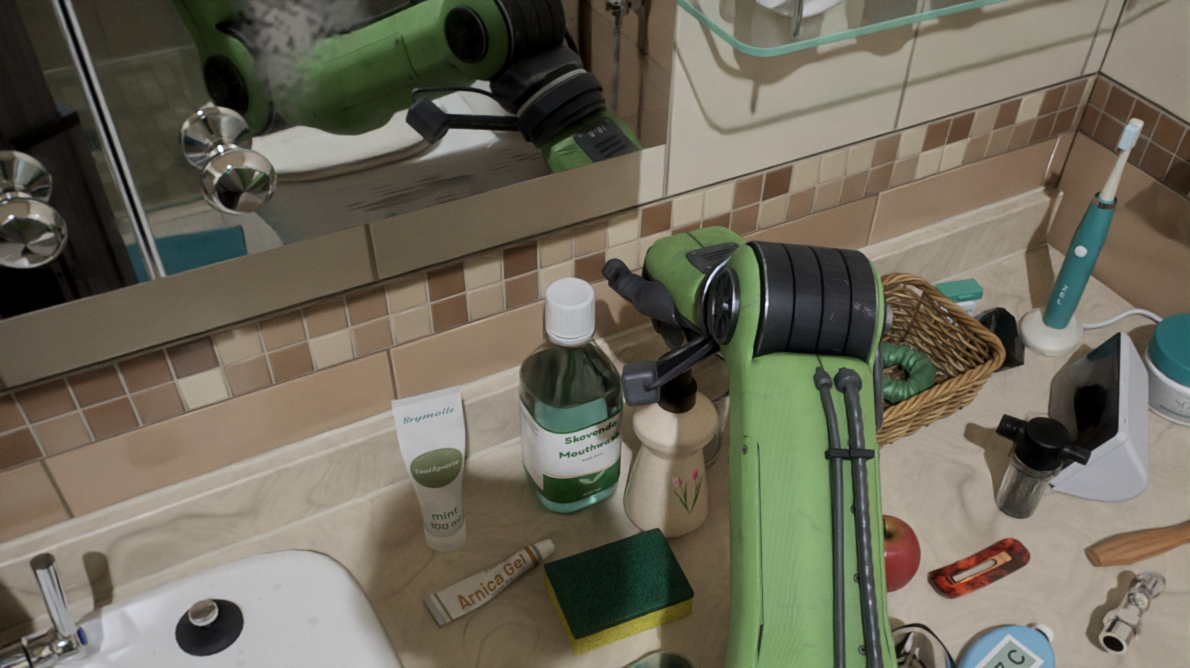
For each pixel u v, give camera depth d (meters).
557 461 0.852
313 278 0.763
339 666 0.766
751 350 0.494
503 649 0.809
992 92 1.039
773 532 0.469
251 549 0.863
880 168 1.022
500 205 0.810
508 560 0.852
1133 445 0.902
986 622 0.851
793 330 0.491
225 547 0.859
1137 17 1.051
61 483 0.761
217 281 0.724
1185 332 1.026
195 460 0.811
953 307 1.025
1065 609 0.864
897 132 1.003
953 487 0.954
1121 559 0.888
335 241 0.753
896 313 1.079
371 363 0.842
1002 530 0.921
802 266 0.497
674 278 0.634
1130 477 0.919
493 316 0.880
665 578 0.826
